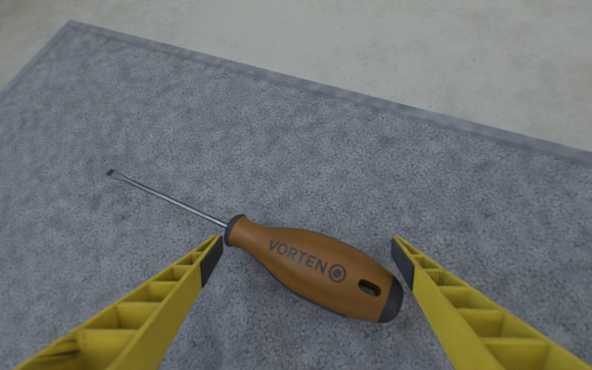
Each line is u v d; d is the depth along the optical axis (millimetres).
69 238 201
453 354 96
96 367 90
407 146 199
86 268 191
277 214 190
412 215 180
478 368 82
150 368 92
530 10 239
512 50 225
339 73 236
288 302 168
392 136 203
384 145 201
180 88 245
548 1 240
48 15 315
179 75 251
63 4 320
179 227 195
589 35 222
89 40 284
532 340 85
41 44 297
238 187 201
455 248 169
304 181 197
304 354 157
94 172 221
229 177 205
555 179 178
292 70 243
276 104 226
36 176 226
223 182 204
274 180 200
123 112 241
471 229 172
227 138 219
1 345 178
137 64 262
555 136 193
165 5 298
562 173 179
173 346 166
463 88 217
